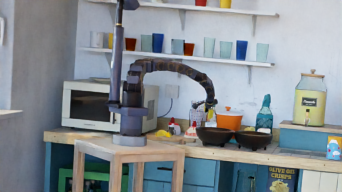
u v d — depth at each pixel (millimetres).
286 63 4435
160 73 4558
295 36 4406
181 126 4560
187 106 4561
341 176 3901
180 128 4563
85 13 4579
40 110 4185
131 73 3656
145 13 4523
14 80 3821
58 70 4381
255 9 4420
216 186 4030
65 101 4233
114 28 3655
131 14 4536
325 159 3930
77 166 3720
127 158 3485
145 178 4063
